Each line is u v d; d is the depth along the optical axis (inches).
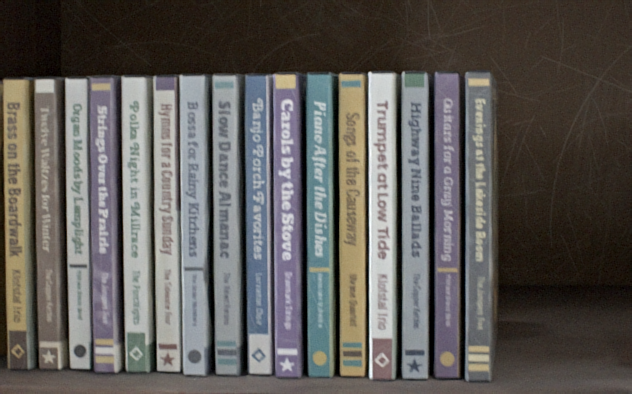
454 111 21.32
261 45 35.82
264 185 21.82
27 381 21.43
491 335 21.19
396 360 21.62
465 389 20.69
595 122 34.62
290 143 21.49
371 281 21.41
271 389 20.82
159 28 36.21
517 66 34.85
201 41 36.06
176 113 22.02
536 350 24.35
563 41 34.65
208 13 35.99
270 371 21.97
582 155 34.70
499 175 35.04
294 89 21.44
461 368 22.01
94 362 22.18
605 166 34.63
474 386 20.93
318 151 21.55
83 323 22.38
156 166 22.08
